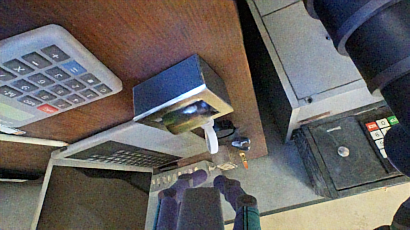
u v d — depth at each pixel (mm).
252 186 1100
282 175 1075
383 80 293
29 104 221
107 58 214
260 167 1118
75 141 382
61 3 154
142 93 258
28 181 540
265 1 754
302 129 796
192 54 239
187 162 799
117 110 315
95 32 183
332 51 627
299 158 1076
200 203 71
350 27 318
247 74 308
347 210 953
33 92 211
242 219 112
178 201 131
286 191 1048
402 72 272
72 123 319
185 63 240
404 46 273
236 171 1147
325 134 767
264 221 1036
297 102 612
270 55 683
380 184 675
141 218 614
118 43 200
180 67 241
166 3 174
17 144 339
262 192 1078
